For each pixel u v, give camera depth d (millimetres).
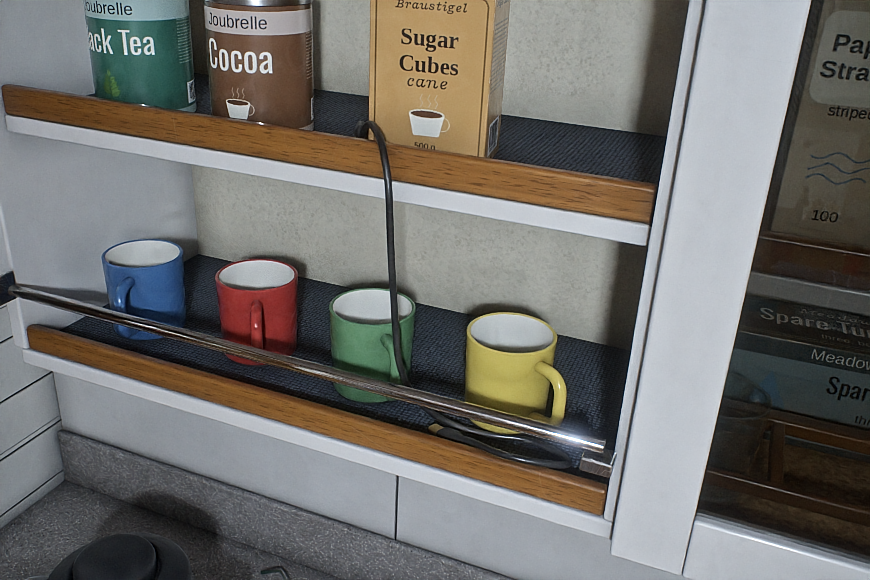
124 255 897
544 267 909
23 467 1313
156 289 851
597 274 888
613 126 822
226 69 686
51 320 878
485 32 629
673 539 613
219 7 667
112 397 1294
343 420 724
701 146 500
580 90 821
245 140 677
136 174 956
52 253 861
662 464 592
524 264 917
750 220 505
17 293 799
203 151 698
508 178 600
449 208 628
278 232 1033
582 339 924
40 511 1329
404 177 633
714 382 554
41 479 1355
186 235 1065
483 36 630
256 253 1059
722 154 497
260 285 879
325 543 1207
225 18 668
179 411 1246
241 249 1066
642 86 797
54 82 820
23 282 833
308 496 1207
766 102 477
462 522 1110
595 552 1043
